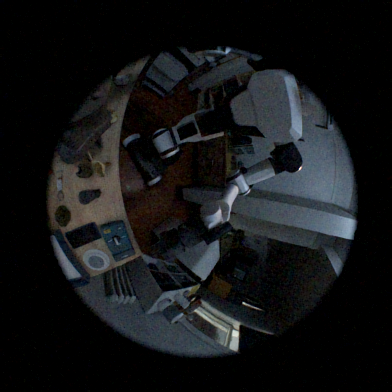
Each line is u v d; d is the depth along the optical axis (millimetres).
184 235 230
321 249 423
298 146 595
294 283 781
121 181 666
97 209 166
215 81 641
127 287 389
